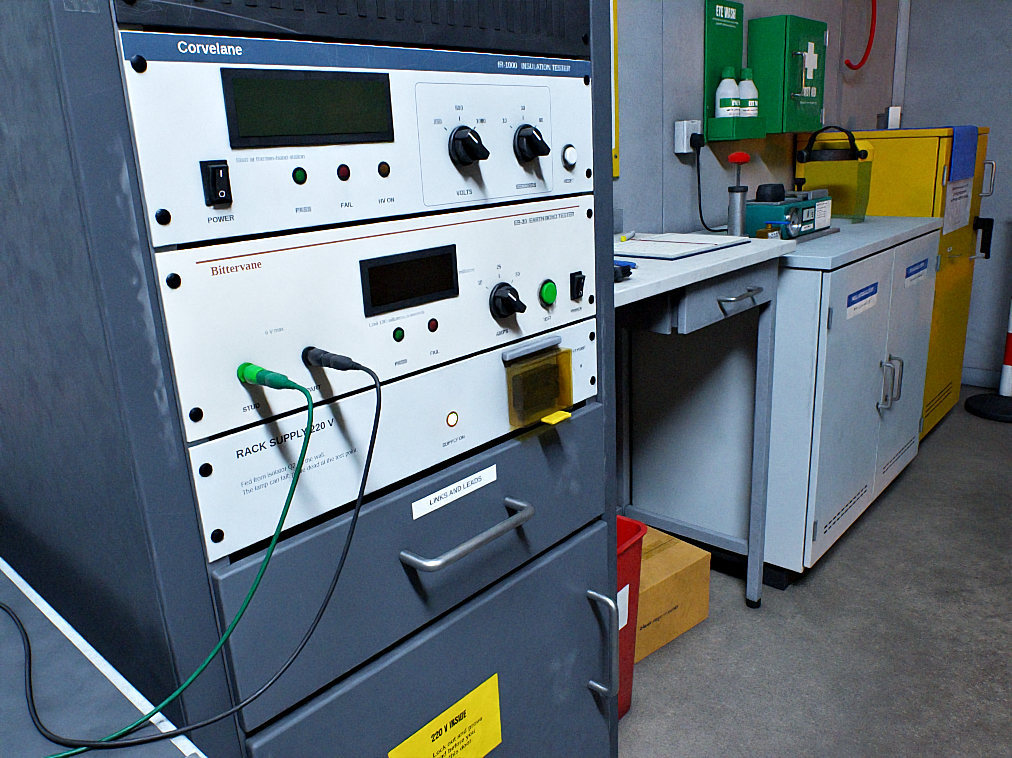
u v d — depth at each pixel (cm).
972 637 181.2
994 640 179.6
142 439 52.0
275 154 56.0
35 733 49.6
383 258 64.6
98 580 64.3
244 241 55.4
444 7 65.4
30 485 71.5
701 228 236.9
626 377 209.2
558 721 93.8
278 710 62.8
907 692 164.8
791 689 168.0
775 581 205.6
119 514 56.5
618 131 195.5
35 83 47.8
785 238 194.7
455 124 68.4
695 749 152.9
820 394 183.3
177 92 50.1
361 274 63.2
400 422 69.1
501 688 84.1
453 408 73.8
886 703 162.0
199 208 52.5
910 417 246.7
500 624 82.2
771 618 193.4
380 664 70.5
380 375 66.6
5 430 72.8
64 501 65.2
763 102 241.9
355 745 69.3
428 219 67.8
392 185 64.3
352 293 63.1
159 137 49.7
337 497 65.1
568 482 88.1
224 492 57.2
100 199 47.7
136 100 48.3
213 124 52.3
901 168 254.2
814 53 247.2
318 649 65.0
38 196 52.0
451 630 76.5
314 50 57.0
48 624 61.7
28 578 81.6
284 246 57.8
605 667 100.1
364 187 62.3
